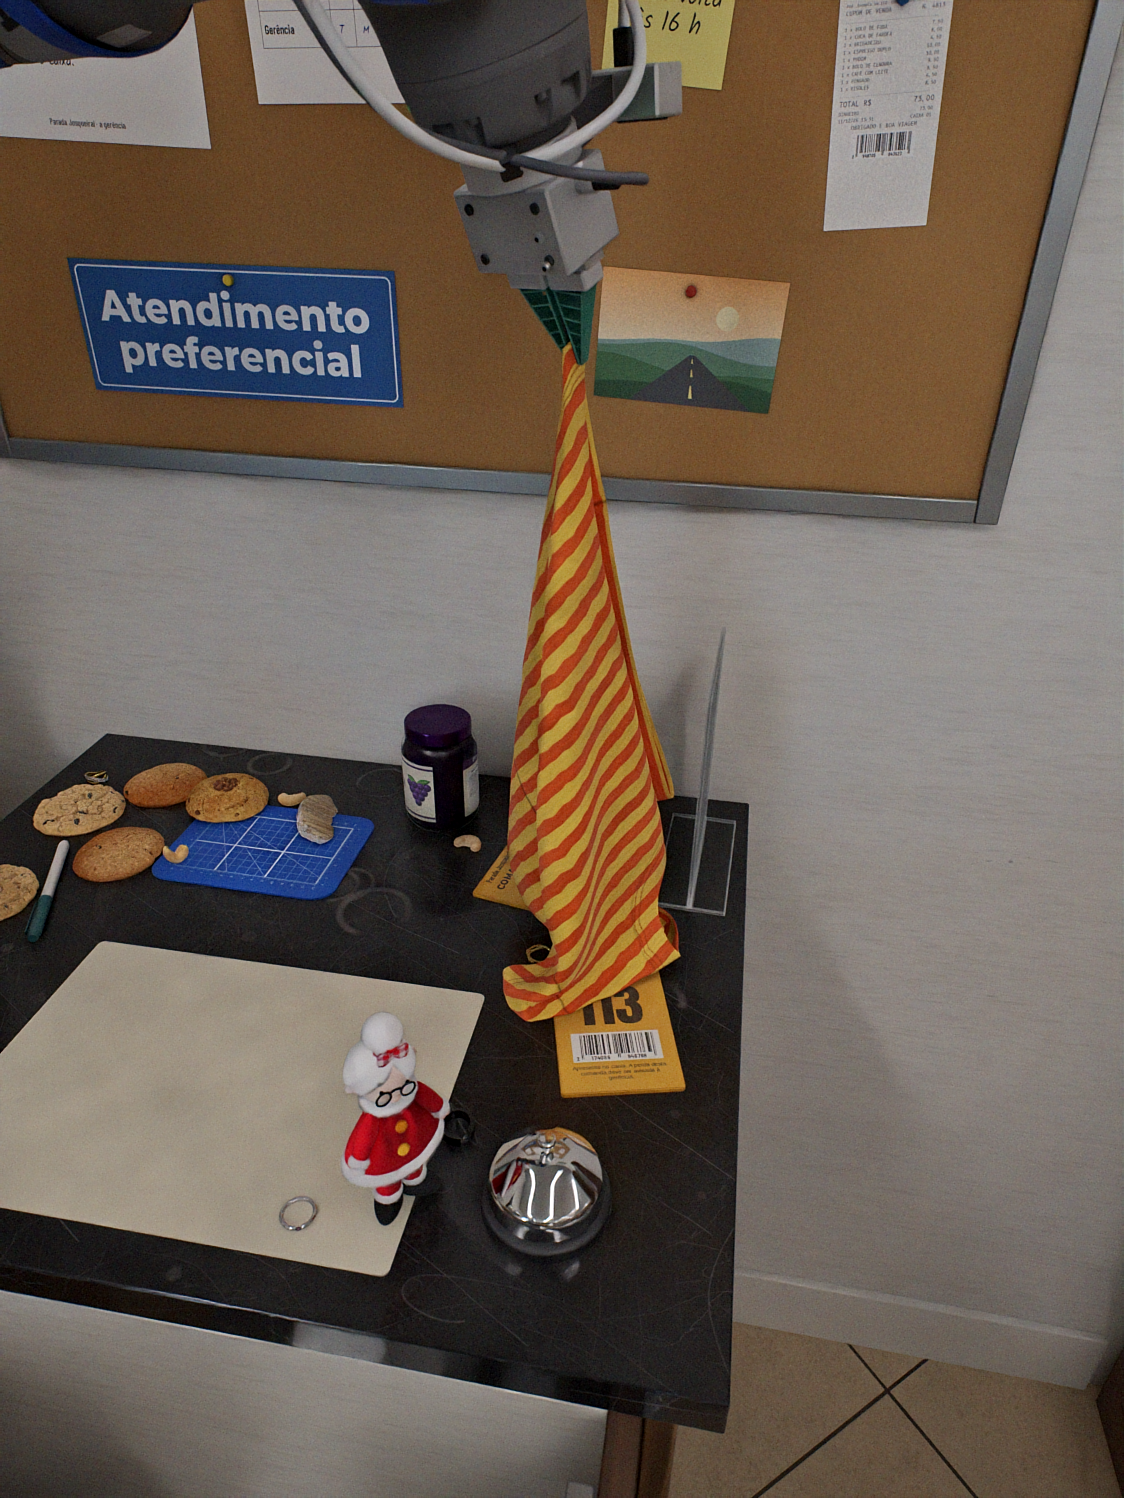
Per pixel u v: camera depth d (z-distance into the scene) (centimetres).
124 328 89.1
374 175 79.3
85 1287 58.4
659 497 87.6
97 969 79.9
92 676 110.8
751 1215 136.9
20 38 47.6
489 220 55.5
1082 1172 121.6
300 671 105.5
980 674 92.3
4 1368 65.5
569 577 65.9
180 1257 59.2
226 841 95.3
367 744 108.7
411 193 79.5
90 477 98.5
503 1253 59.7
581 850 72.2
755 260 77.5
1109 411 79.5
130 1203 62.0
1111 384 78.5
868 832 103.0
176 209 83.3
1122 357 77.5
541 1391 55.2
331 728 108.5
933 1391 140.3
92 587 104.9
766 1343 145.4
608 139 75.2
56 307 89.3
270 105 78.2
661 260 78.6
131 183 82.9
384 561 97.3
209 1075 70.8
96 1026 74.7
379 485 93.5
